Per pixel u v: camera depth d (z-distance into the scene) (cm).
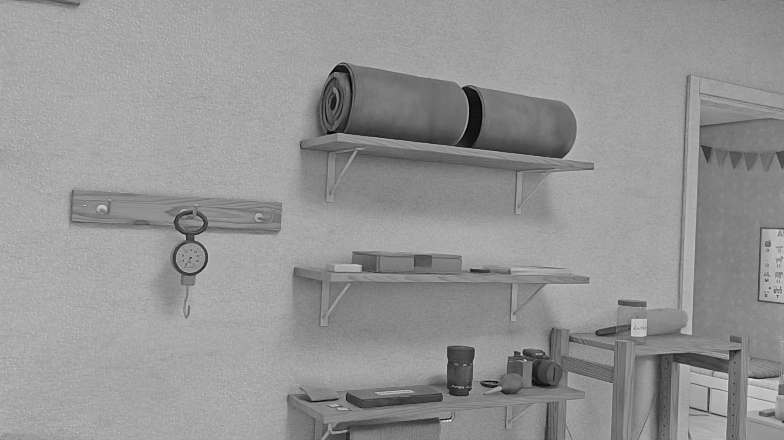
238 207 179.8
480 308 218.0
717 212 786.4
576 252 236.5
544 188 229.8
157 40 171.9
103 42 166.1
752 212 751.7
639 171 250.3
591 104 239.3
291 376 188.8
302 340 190.2
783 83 289.2
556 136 207.7
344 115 176.6
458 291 214.1
